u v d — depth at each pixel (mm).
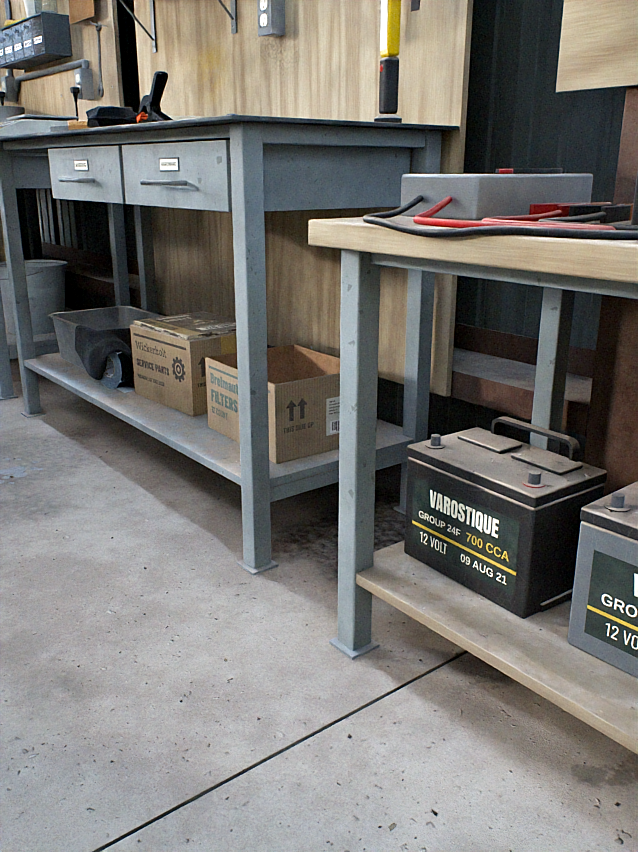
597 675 1061
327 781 1092
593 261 816
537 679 1052
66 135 1991
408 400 1860
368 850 982
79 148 1953
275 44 2102
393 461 1850
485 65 1855
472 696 1268
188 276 2716
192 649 1390
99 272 3614
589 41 1413
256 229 1452
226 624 1467
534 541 1152
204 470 2219
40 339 2960
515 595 1192
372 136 1575
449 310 1792
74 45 3074
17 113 3468
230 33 2252
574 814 1038
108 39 2842
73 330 2485
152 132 1680
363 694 1272
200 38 2377
